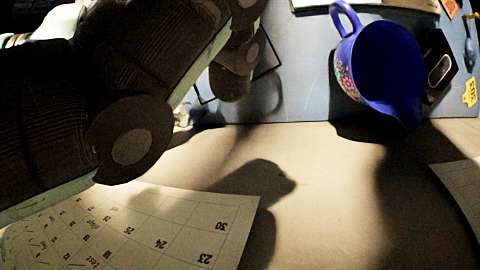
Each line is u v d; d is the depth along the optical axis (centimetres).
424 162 11.4
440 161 10.3
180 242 9.0
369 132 21.0
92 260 6.8
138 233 9.7
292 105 28.9
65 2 77.3
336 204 10.9
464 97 14.8
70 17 9.5
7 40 5.3
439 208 6.2
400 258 5.1
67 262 5.9
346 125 25.0
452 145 11.4
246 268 7.7
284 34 25.6
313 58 25.5
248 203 11.8
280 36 25.9
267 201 12.9
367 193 10.9
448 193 6.6
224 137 27.7
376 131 20.9
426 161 11.4
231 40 6.6
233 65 7.4
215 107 33.4
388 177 11.7
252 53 7.9
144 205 12.6
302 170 16.0
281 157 19.1
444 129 15.5
